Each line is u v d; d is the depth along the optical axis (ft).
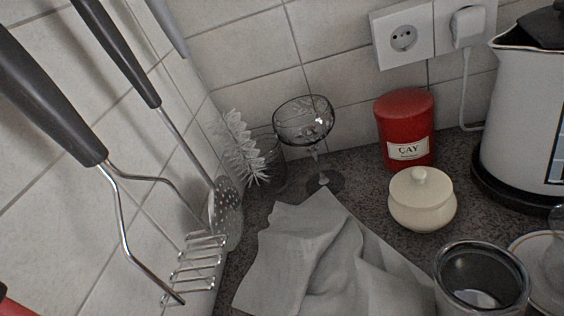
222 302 1.478
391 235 1.453
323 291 1.305
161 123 1.368
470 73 1.665
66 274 0.838
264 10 1.554
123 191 1.085
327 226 1.549
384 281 1.146
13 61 0.592
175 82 1.541
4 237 0.719
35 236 0.783
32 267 0.762
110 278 0.966
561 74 0.994
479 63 1.627
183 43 1.243
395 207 1.362
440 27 1.397
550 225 1.248
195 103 1.690
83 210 0.924
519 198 1.332
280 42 1.650
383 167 1.818
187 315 1.279
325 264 1.408
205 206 1.578
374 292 1.114
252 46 1.677
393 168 1.729
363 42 1.611
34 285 0.759
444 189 1.272
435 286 0.944
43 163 0.838
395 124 1.508
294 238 1.494
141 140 1.224
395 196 1.336
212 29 1.638
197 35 1.666
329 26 1.576
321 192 1.803
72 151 0.705
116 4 1.242
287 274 1.399
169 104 1.454
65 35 0.985
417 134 1.530
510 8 1.452
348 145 2.045
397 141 1.580
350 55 1.661
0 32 0.584
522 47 1.049
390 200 1.401
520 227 1.282
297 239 1.483
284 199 1.889
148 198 1.197
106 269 0.959
